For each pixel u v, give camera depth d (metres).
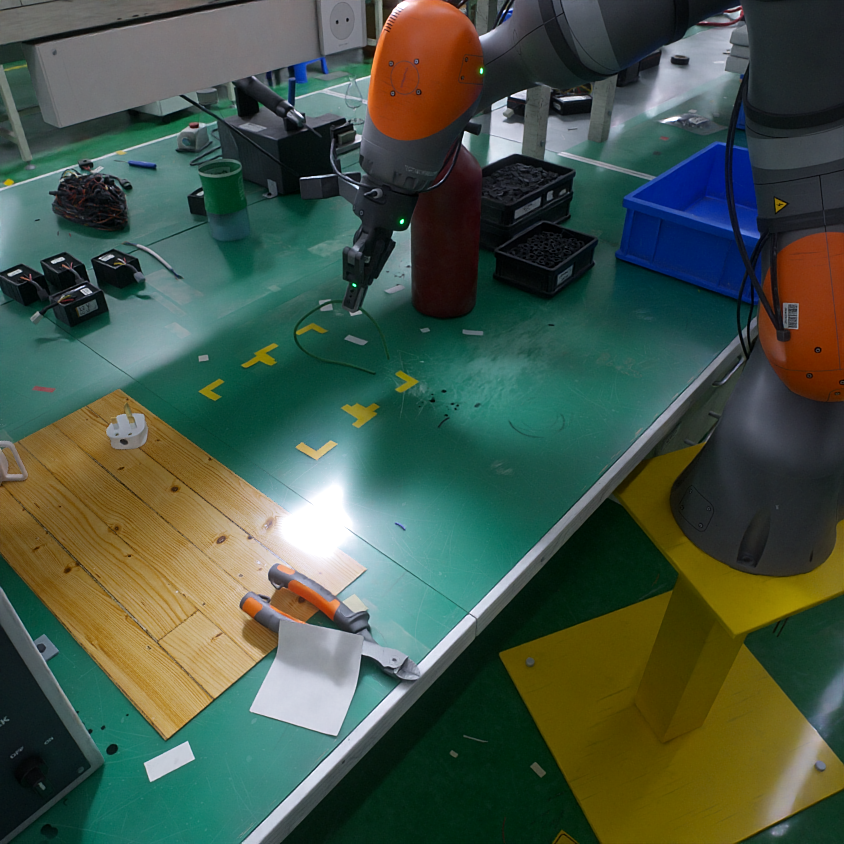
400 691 0.678
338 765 0.628
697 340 1.132
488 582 0.775
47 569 0.788
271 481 0.896
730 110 2.049
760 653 1.605
